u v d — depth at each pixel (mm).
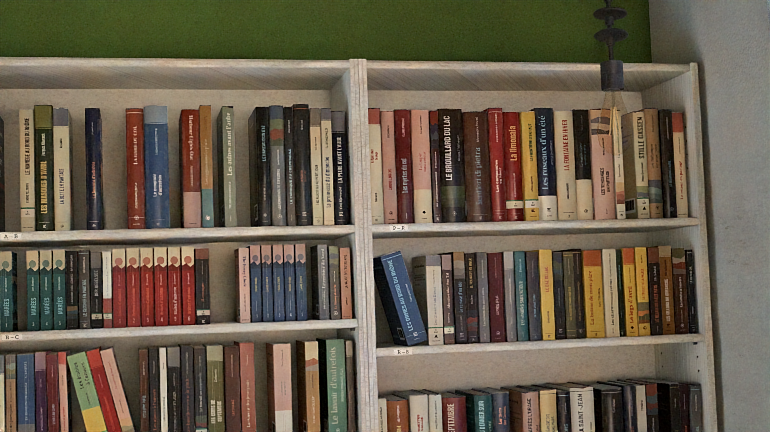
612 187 2621
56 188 2361
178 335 2625
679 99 2712
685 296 2643
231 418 2396
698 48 2695
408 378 2731
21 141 2360
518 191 2581
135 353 2602
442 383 2748
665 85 2782
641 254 2621
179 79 2548
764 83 2416
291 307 2451
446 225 2504
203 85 2628
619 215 2617
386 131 2524
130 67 2400
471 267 2541
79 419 2565
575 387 2565
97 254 2372
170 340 2620
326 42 2761
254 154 2501
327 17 2766
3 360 2310
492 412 2534
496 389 2616
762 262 2438
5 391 2330
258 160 2455
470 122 2561
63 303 2348
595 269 2597
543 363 2805
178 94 2667
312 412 2433
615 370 2843
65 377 2339
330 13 2769
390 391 2719
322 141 2482
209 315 2403
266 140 2460
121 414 2352
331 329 2701
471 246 2789
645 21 2944
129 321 2373
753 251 2472
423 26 2816
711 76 2637
